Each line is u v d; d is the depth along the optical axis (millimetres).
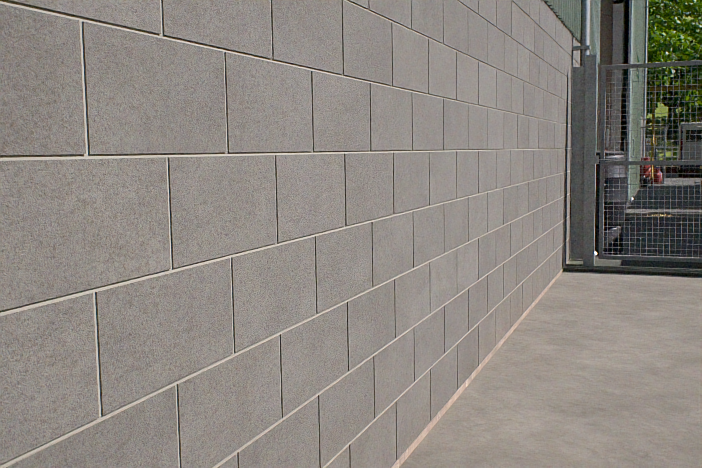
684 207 14594
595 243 8328
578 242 7597
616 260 7884
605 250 8289
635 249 8709
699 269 7221
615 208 8219
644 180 22416
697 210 13863
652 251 8519
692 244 9069
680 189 20740
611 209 8215
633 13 15860
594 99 7374
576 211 7575
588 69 7368
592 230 7499
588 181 7468
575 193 7562
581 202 7550
